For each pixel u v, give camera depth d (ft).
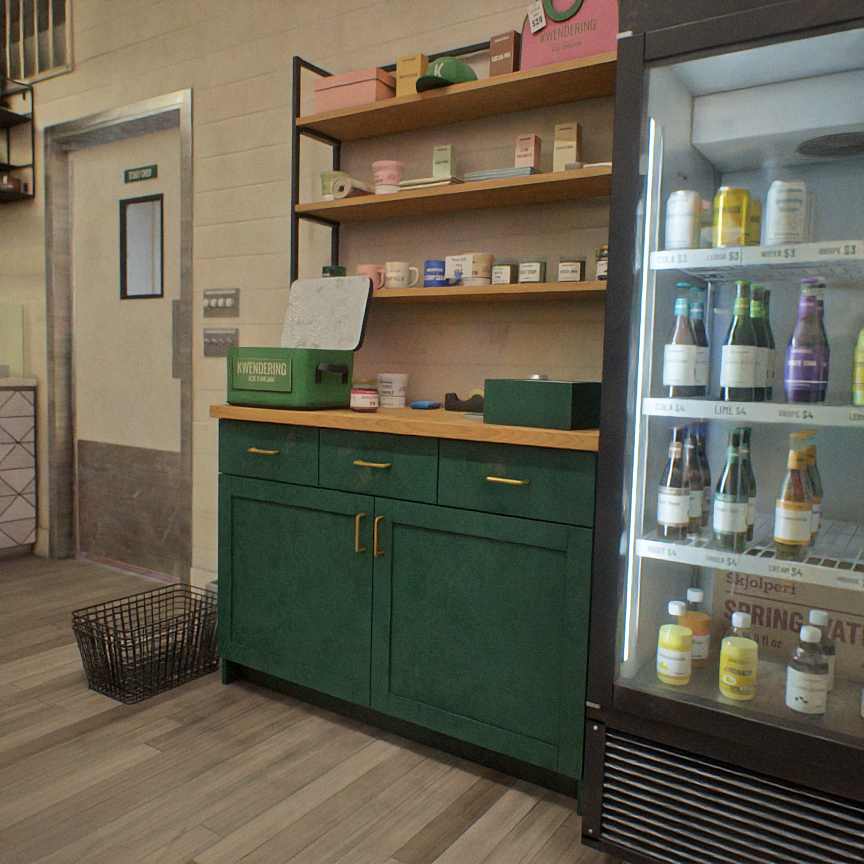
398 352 8.657
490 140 7.865
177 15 10.394
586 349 7.414
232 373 7.507
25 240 12.778
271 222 9.638
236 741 6.845
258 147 9.692
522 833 5.610
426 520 6.401
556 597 5.799
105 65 11.328
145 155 11.302
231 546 7.768
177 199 10.961
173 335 11.169
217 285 10.249
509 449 5.930
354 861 5.240
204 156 10.252
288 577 7.358
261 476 7.458
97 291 12.142
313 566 7.169
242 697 7.745
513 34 7.168
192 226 10.467
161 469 11.492
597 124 7.229
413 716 6.590
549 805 5.979
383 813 5.811
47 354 12.552
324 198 8.338
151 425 11.573
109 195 11.834
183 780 6.188
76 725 7.059
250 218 9.838
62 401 12.610
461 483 6.190
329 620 7.094
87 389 12.439
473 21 7.903
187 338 10.604
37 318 12.707
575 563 5.676
